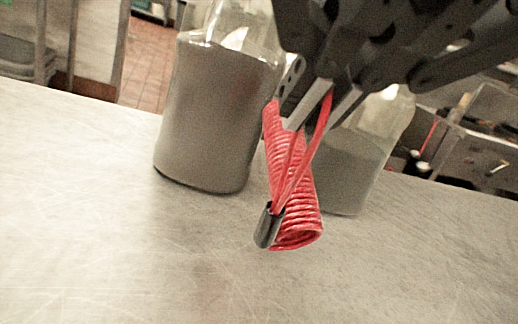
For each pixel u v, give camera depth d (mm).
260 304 256
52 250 239
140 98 3125
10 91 421
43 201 277
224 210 346
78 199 291
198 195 355
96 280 229
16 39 2436
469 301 360
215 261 278
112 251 254
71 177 314
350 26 108
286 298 270
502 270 449
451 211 575
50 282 219
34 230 250
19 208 264
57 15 2475
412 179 660
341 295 296
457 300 354
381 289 324
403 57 125
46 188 291
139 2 7406
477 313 347
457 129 2536
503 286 413
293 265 308
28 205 269
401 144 3025
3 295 205
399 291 331
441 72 132
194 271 262
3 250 229
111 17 2541
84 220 272
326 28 123
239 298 254
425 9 112
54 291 215
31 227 251
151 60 4464
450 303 345
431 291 351
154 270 250
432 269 389
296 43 116
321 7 130
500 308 370
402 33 119
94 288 224
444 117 2848
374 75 131
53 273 225
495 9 128
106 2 2496
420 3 110
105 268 239
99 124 421
